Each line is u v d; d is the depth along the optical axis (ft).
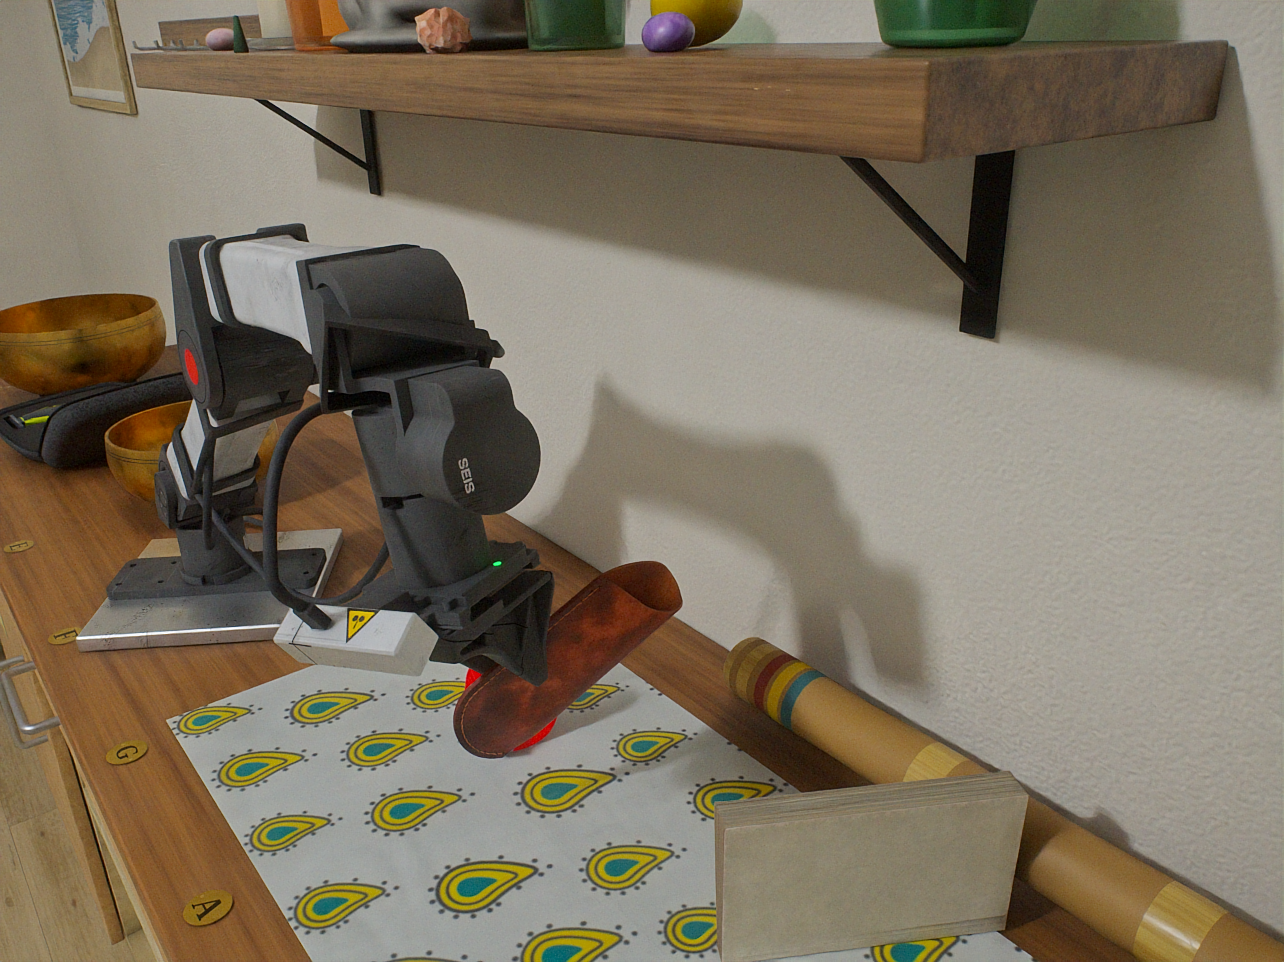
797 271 2.500
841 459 2.548
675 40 1.809
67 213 9.386
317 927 2.172
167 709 2.901
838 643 2.732
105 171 7.877
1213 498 1.848
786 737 2.713
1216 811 2.001
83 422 4.302
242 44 3.220
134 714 2.884
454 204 3.745
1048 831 2.070
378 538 3.845
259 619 3.230
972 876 2.038
